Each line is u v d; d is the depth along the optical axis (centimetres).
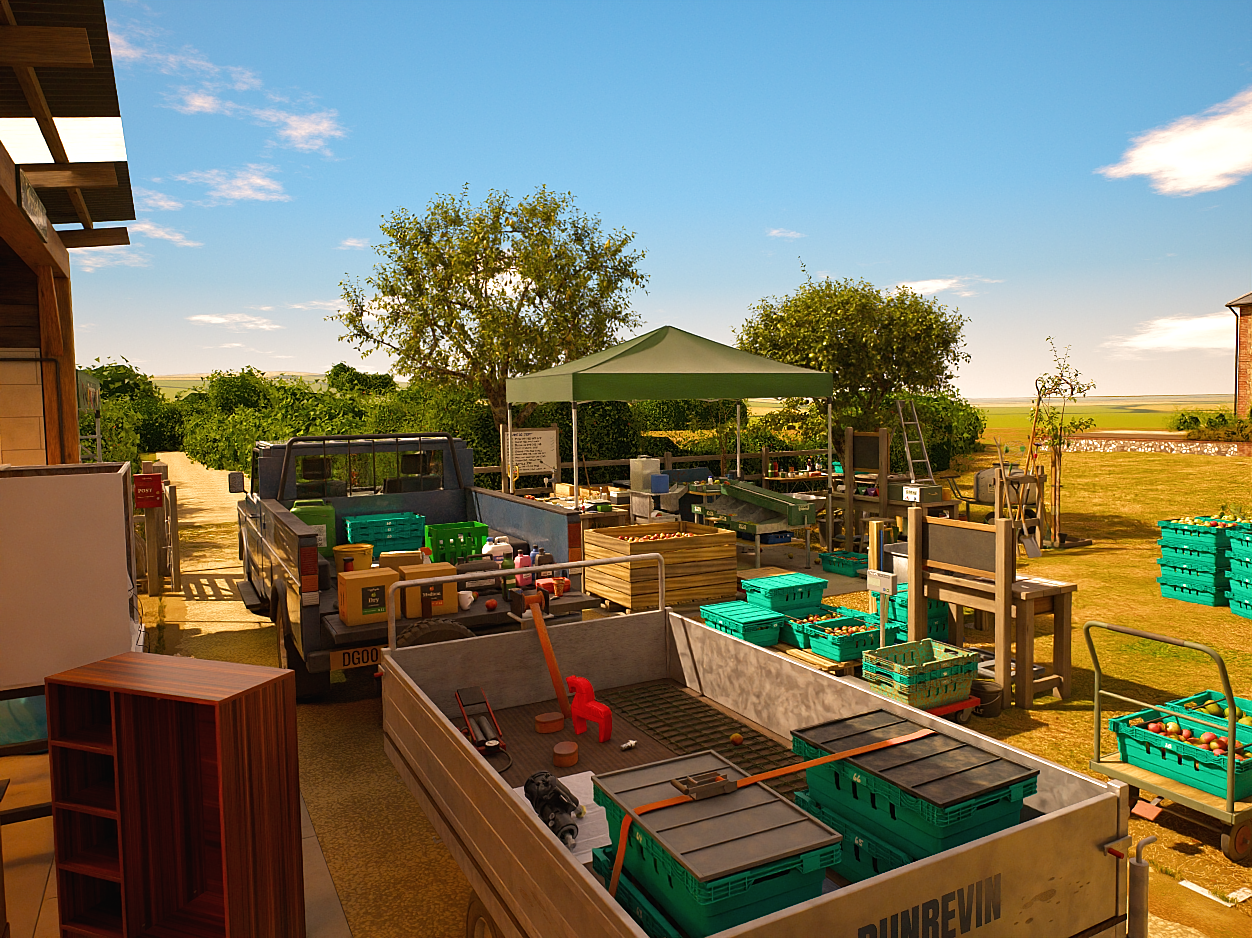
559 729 387.7
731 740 365.2
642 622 450.9
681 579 839.6
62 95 385.2
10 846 414.4
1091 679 626.9
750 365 1041.6
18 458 602.3
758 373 1005.6
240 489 829.8
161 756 333.1
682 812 224.3
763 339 1345.8
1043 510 1138.5
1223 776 380.5
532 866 232.0
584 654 436.0
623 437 1457.0
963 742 265.4
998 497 1119.7
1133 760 417.7
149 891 328.5
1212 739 412.0
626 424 1470.8
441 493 775.0
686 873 197.9
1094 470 2358.3
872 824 251.3
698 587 849.2
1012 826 244.2
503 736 382.2
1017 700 573.5
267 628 819.4
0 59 293.1
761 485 1631.8
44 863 398.1
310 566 509.7
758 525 1020.8
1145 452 3679.8
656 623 454.9
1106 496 1723.6
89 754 341.9
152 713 329.4
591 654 437.8
